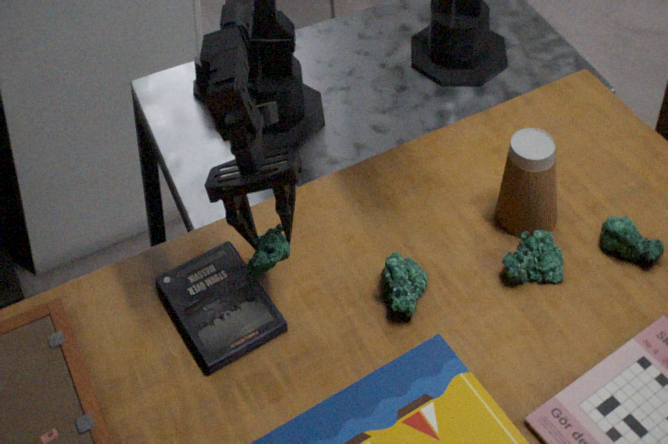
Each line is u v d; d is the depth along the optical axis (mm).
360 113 2025
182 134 1996
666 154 1792
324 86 2093
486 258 1625
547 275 1578
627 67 3460
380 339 1513
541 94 1928
